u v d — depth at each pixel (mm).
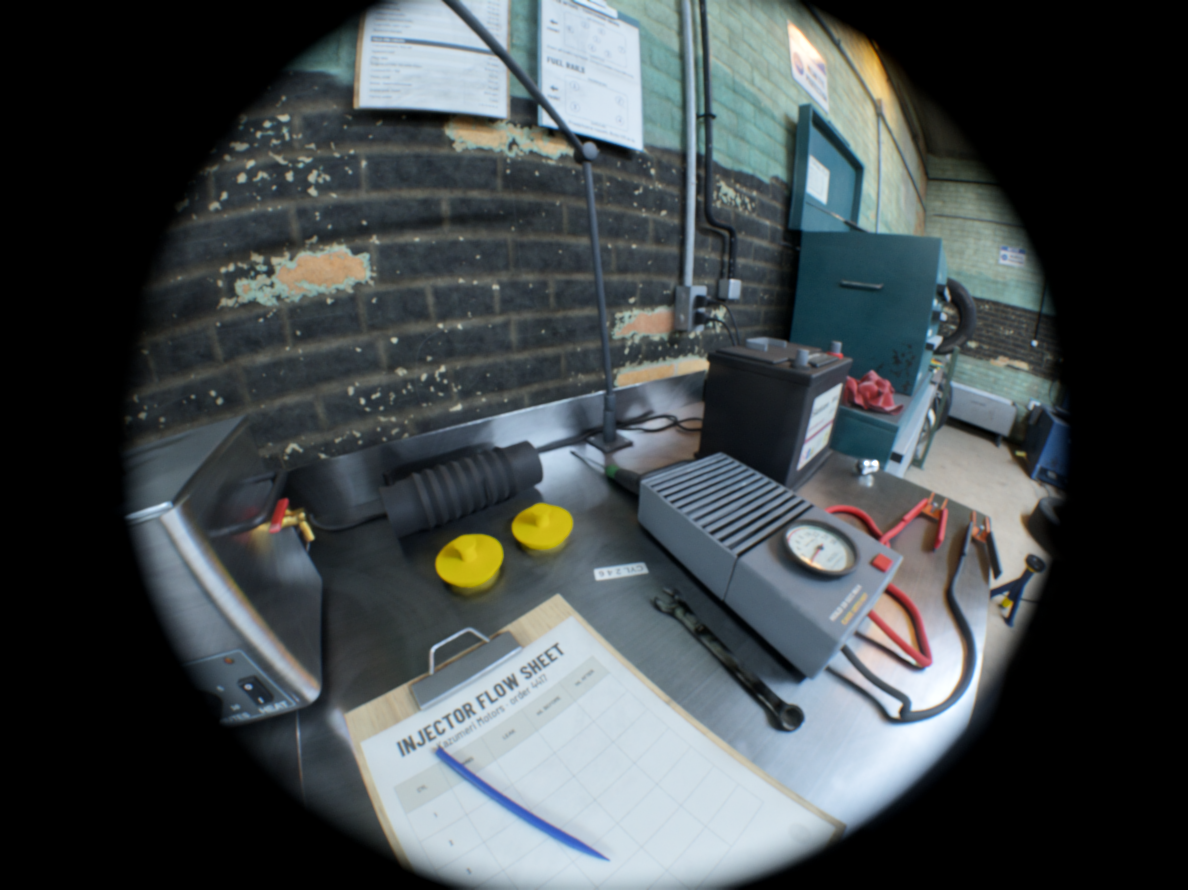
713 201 732
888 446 563
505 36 340
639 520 432
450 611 307
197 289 269
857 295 819
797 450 445
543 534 396
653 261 686
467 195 443
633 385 722
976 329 2586
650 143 576
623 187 581
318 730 175
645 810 151
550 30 367
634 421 749
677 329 778
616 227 607
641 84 492
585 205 558
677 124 593
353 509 454
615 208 595
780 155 818
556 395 659
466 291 495
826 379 432
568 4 355
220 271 283
